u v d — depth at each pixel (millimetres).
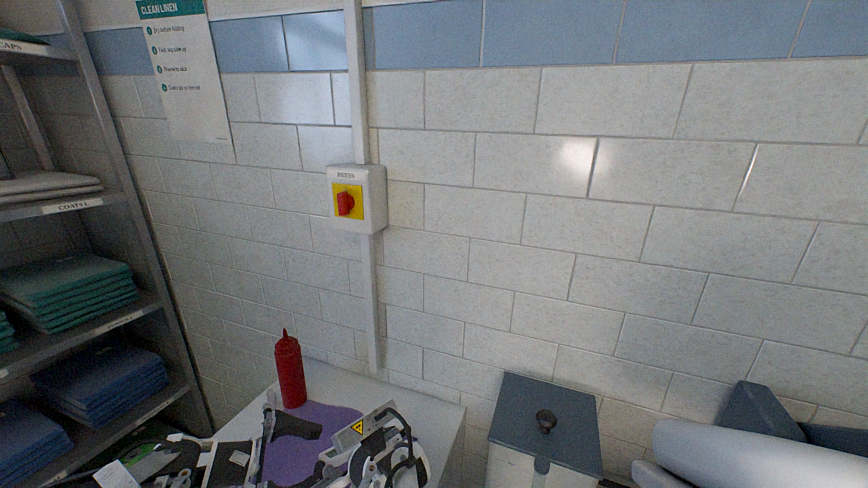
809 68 404
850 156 418
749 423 480
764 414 458
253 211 824
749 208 471
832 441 402
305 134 693
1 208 736
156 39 741
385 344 819
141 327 1238
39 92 966
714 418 590
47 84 941
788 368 522
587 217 551
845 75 396
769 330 514
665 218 512
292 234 804
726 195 475
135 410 1057
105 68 839
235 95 723
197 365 1187
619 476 706
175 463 424
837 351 492
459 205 625
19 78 961
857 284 458
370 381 858
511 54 510
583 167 528
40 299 835
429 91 573
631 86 471
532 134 539
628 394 633
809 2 388
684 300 542
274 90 683
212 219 889
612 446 686
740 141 451
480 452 829
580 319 616
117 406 1024
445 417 760
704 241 504
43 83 946
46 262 989
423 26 541
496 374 729
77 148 995
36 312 827
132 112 857
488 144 568
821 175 433
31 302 828
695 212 495
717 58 430
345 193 603
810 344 501
